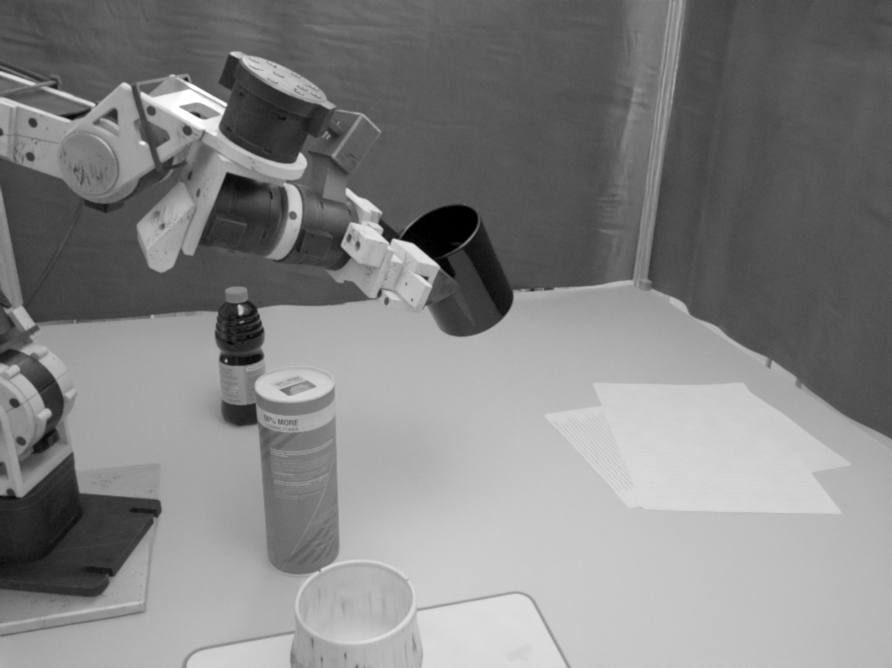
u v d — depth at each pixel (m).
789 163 1.093
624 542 0.763
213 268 1.258
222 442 0.910
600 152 1.369
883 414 0.972
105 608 0.644
